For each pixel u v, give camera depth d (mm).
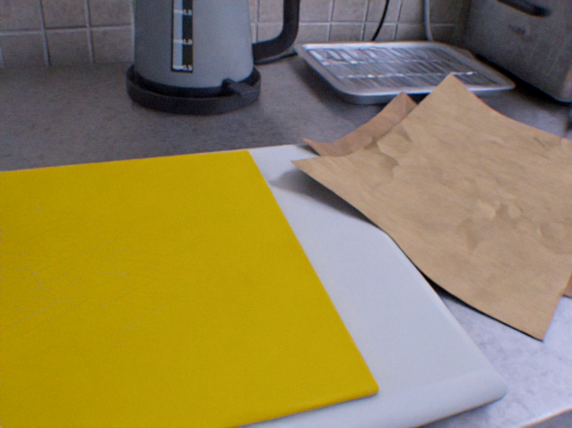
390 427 299
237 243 395
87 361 296
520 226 510
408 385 311
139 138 596
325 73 744
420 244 462
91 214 409
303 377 300
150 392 283
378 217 461
